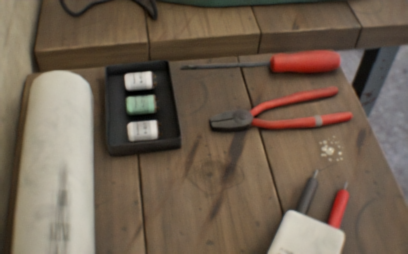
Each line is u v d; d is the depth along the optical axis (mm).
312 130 541
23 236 385
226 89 584
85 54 645
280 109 563
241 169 500
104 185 480
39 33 652
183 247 434
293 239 411
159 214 458
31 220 394
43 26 663
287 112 560
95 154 507
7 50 529
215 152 515
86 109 518
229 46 677
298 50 705
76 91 517
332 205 469
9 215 448
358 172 499
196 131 536
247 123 531
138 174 492
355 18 700
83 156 469
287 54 634
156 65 590
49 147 449
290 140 529
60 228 392
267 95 579
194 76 599
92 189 472
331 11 710
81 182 444
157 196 473
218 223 453
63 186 423
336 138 533
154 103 534
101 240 435
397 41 723
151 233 443
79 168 452
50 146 450
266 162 508
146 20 702
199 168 500
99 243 433
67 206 411
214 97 574
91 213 447
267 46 688
